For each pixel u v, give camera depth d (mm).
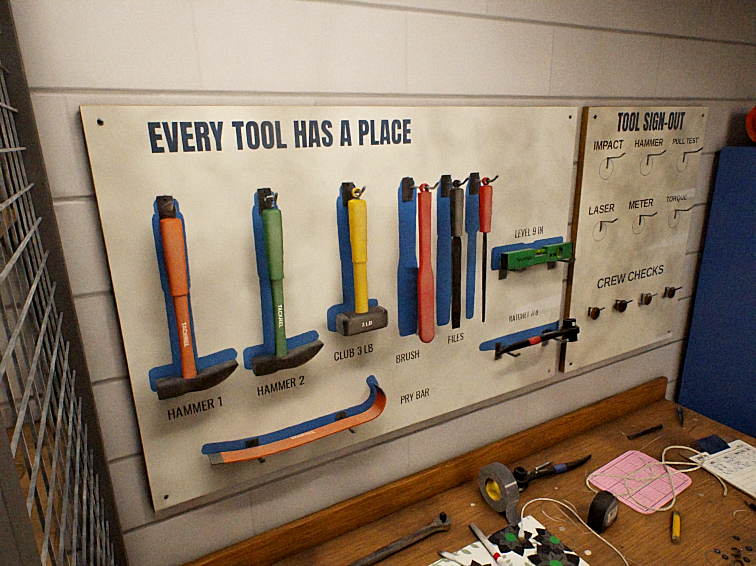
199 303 909
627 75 1323
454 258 1107
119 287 838
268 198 880
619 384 1660
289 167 927
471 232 1173
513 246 1248
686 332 1782
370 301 1085
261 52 874
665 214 1518
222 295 925
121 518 958
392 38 984
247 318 960
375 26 961
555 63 1196
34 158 723
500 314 1285
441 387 1248
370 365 1127
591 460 1459
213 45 836
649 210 1476
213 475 1006
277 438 1057
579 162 1307
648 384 1719
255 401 1011
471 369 1283
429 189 989
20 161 676
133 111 786
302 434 1059
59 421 573
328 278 1022
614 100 1322
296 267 983
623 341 1575
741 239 1561
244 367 981
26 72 728
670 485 1345
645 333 1623
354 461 1199
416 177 1064
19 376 430
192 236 874
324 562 1135
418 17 999
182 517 1019
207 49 833
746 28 1517
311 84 930
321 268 1009
